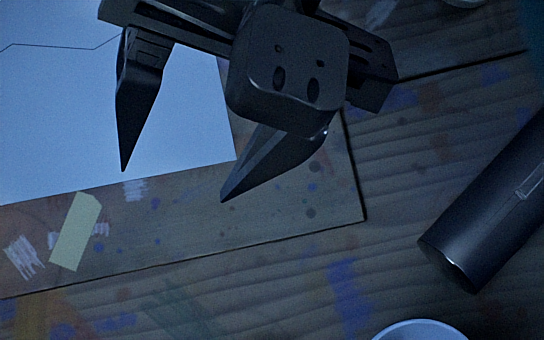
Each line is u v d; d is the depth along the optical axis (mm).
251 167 790
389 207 1012
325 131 766
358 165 1014
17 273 978
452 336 904
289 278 1001
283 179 1000
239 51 663
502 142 1024
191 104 1000
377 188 1013
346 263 1005
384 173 1015
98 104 995
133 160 992
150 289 992
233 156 998
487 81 1029
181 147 996
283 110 654
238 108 658
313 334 997
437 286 1008
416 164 1018
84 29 1001
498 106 1027
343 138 1007
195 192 994
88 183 988
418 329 921
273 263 1001
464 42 1031
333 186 1002
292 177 1001
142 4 753
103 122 994
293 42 662
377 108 768
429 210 1014
